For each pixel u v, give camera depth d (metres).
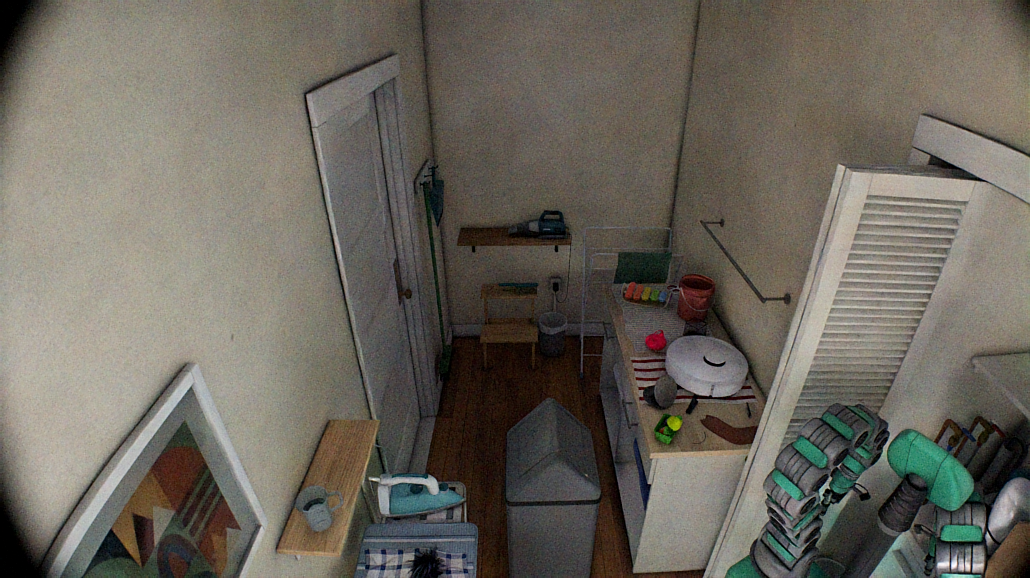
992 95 0.953
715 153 2.634
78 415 0.567
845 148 1.522
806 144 1.753
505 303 3.763
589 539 2.049
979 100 0.992
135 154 0.679
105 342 0.622
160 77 0.724
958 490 0.808
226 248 0.931
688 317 2.564
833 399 1.400
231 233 0.949
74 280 0.570
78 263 0.577
